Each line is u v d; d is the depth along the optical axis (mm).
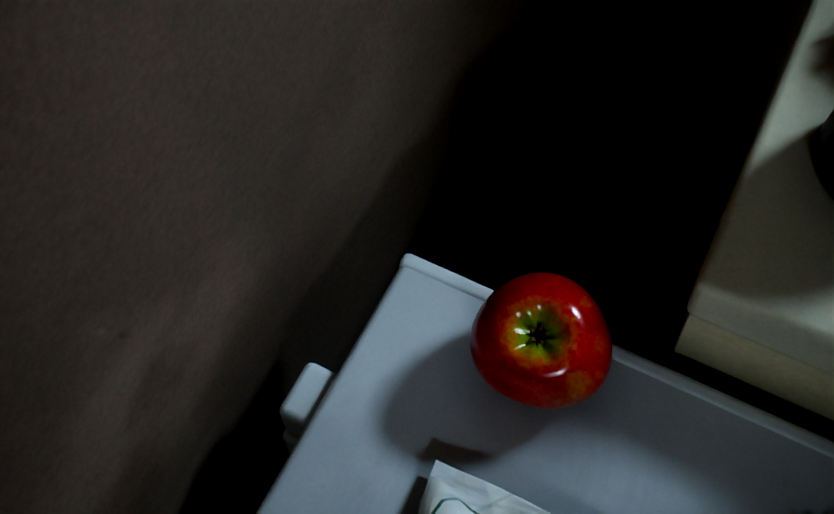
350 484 590
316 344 792
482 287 656
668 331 1562
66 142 402
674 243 1647
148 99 444
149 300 515
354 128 689
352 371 628
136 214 471
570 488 584
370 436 605
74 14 377
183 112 475
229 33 487
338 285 786
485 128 1032
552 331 570
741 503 576
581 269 1626
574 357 559
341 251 762
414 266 666
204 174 518
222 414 665
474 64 904
